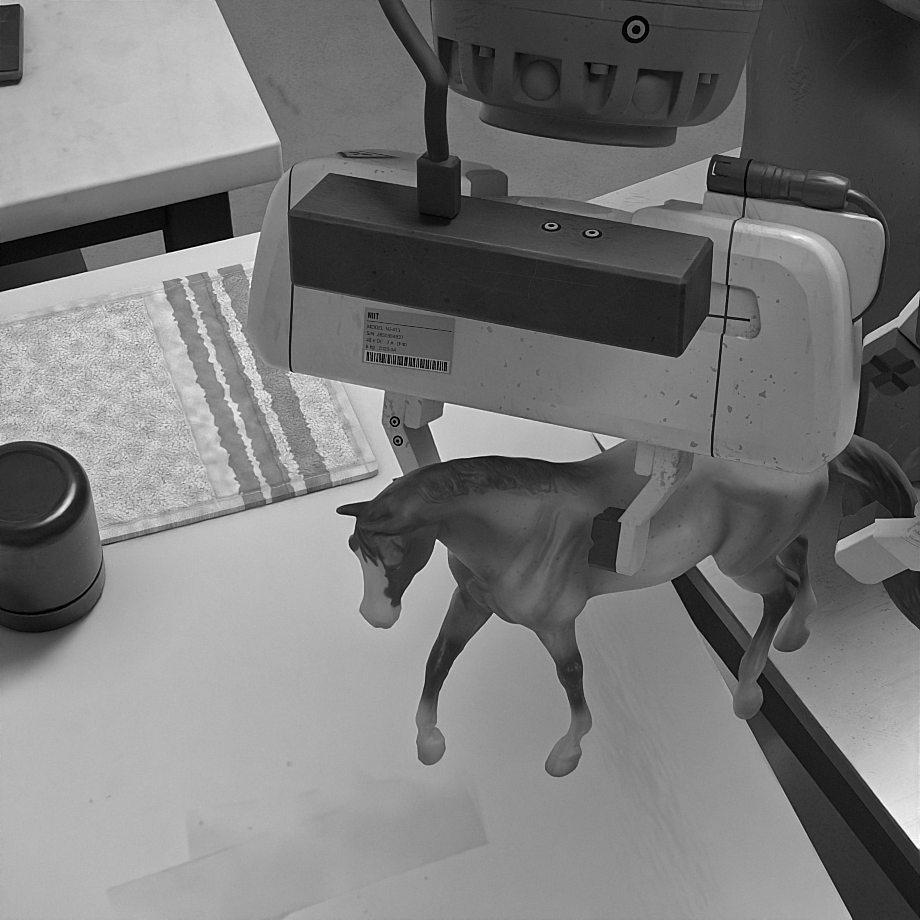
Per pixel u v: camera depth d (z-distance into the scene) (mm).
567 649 802
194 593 1206
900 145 1263
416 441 774
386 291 693
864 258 710
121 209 1412
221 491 1250
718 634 1339
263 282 764
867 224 708
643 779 1119
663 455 738
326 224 689
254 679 1166
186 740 1141
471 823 1104
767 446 717
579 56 685
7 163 1407
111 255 2487
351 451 1269
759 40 1281
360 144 2610
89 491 1155
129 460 1268
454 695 1157
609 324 669
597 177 2562
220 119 1432
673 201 739
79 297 1366
